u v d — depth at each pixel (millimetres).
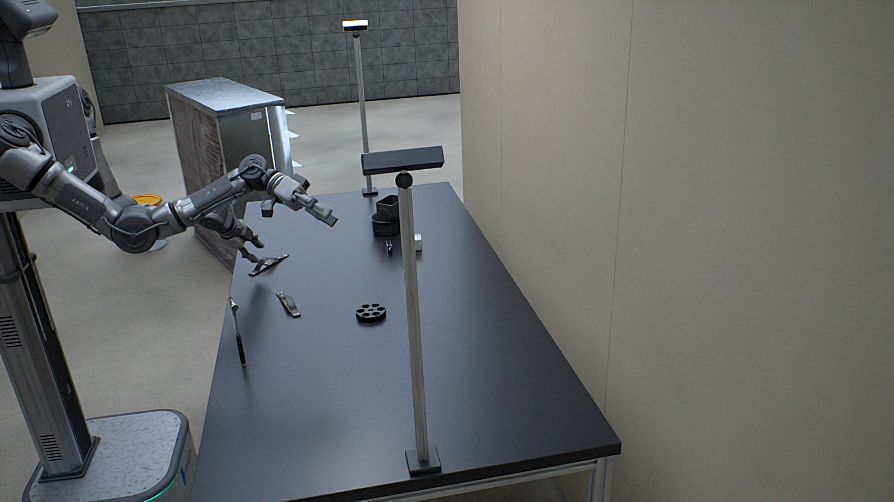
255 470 1265
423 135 6424
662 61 1263
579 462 1309
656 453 1491
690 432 1333
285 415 1415
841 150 862
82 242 4312
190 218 1570
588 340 1805
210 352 3048
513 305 1809
